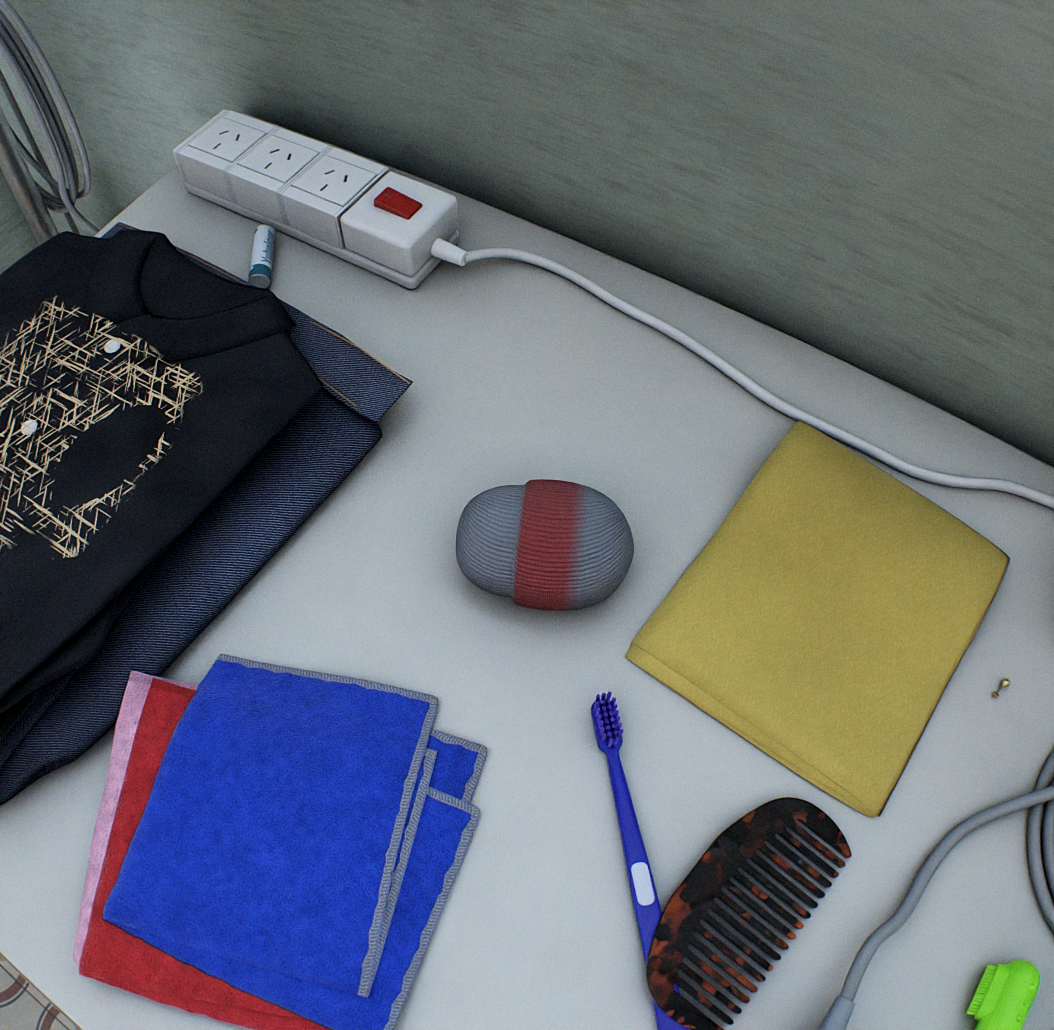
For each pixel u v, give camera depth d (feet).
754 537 1.577
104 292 1.691
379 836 1.277
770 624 1.498
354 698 1.420
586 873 1.307
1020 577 1.559
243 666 1.457
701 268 1.891
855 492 1.588
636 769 1.390
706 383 1.781
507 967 1.234
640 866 1.289
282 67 2.090
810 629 1.493
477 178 2.049
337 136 2.192
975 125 1.299
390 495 1.646
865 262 1.639
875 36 1.283
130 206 2.070
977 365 1.661
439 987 1.218
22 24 2.050
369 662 1.481
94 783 1.361
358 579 1.559
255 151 1.954
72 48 2.487
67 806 1.339
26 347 1.606
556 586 1.421
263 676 1.445
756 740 1.400
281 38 2.009
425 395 1.762
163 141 2.632
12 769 1.301
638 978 1.225
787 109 1.482
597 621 1.521
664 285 1.918
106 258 1.748
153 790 1.274
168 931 1.176
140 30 2.251
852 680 1.446
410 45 1.828
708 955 1.214
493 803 1.362
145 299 1.691
